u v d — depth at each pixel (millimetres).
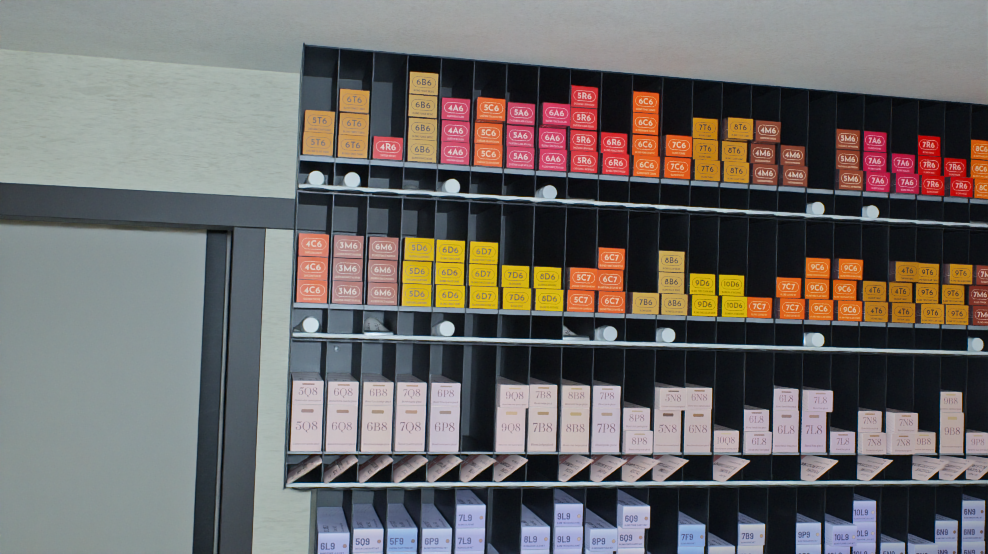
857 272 1435
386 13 1141
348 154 1289
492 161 1327
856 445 1438
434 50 1298
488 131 1338
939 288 1479
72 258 2246
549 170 1346
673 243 1442
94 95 1395
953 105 1506
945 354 1471
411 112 1315
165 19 1196
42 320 2229
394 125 1432
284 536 1432
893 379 1506
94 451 2244
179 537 2277
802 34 1168
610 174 1365
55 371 2231
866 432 1439
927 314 1458
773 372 1413
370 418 1289
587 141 1369
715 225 1411
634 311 1355
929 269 1476
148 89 1410
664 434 1378
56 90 1384
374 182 1472
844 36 1171
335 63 1369
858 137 1458
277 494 1432
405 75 1325
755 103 1500
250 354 1416
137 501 2260
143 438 2267
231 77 1435
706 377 1419
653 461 1345
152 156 1409
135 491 2260
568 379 1464
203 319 2297
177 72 1420
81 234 2252
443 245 1318
